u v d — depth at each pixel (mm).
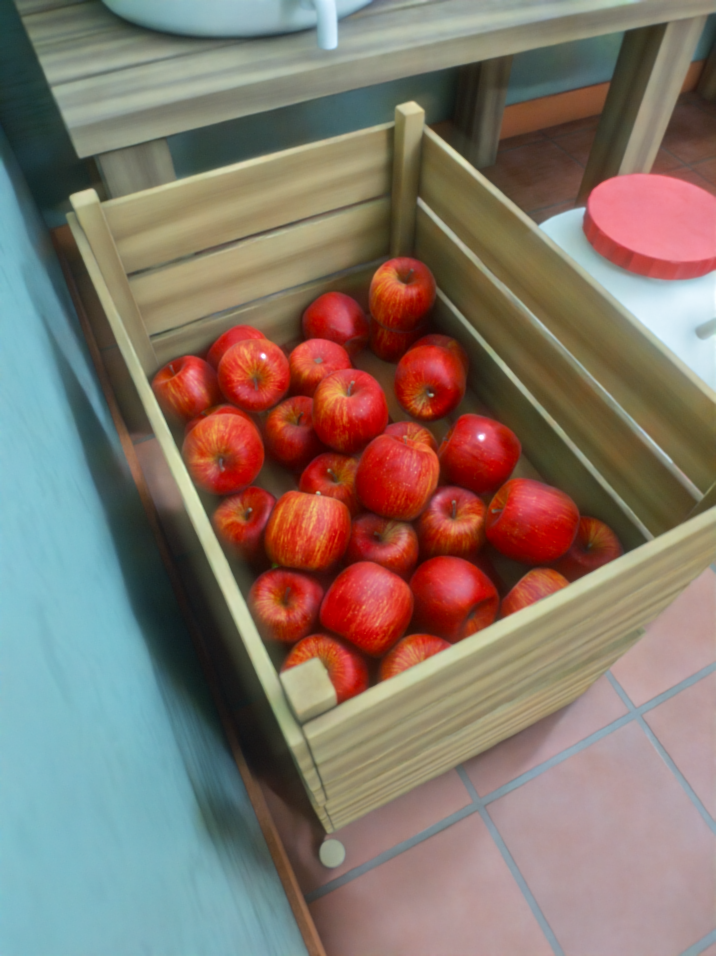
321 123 1354
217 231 636
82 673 267
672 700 832
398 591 524
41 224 1123
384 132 637
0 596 209
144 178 737
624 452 547
